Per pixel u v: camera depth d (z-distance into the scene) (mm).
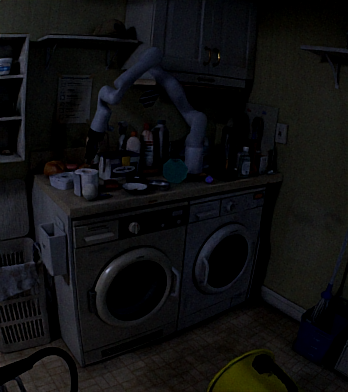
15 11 1473
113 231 1523
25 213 1821
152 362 1760
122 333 1742
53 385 1484
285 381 1102
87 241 1416
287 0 1860
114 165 1685
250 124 2287
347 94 1696
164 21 1688
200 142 1855
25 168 1800
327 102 1812
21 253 1918
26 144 1764
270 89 2123
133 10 1790
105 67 1909
